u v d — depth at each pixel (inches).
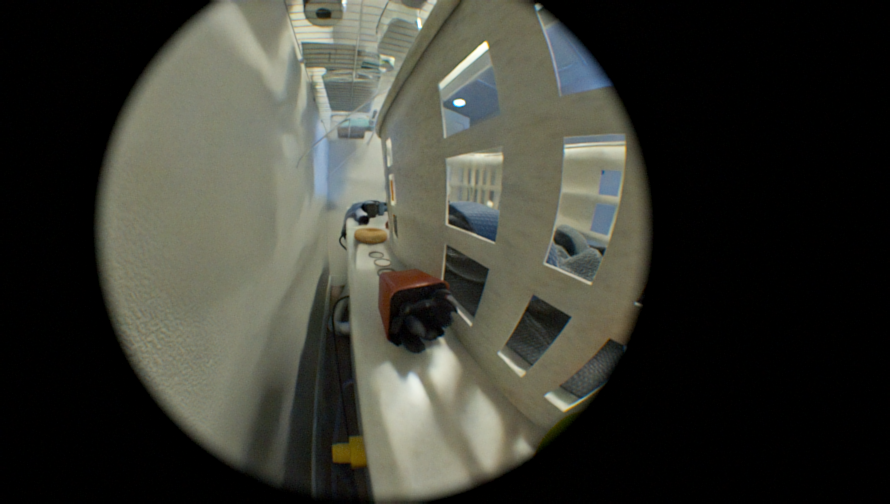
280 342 13.89
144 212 2.65
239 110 7.40
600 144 4.84
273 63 9.39
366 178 63.92
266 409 7.46
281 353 13.49
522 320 4.60
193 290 4.90
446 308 4.22
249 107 8.38
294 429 10.08
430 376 3.50
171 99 2.65
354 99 27.66
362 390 3.18
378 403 2.79
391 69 18.02
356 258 11.86
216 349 5.37
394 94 7.18
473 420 2.01
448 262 7.27
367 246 14.53
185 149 4.21
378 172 64.10
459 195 61.51
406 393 3.04
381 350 4.52
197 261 5.42
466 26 1.98
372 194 65.85
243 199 9.73
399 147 8.56
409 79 5.58
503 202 2.86
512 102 2.00
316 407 19.40
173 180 3.88
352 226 22.13
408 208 8.64
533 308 4.66
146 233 2.75
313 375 23.97
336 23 9.70
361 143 60.20
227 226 8.02
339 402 21.79
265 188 13.11
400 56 15.12
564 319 3.46
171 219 3.95
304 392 17.05
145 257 2.65
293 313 19.57
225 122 6.45
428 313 5.24
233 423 3.87
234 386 5.53
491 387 2.75
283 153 16.53
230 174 7.95
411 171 7.51
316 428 15.59
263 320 11.43
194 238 5.31
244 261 9.82
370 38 33.13
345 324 41.56
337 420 19.02
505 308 2.89
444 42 2.89
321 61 15.95
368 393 3.07
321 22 9.31
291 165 19.78
